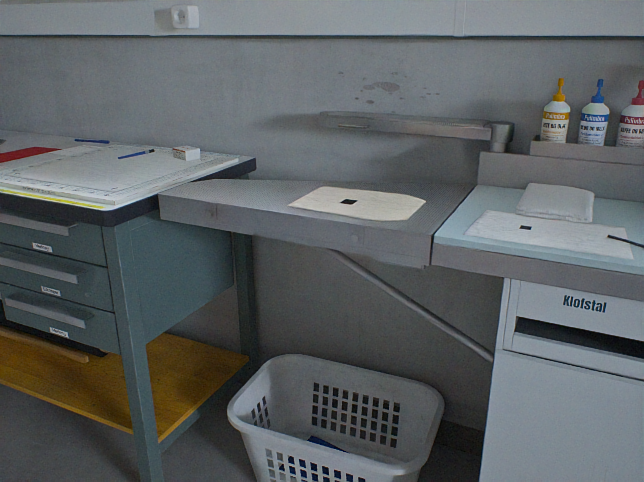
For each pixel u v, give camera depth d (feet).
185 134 6.139
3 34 6.593
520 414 3.533
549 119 4.143
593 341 3.368
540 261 3.125
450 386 5.695
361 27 4.701
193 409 5.575
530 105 4.509
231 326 6.779
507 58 4.471
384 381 5.652
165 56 5.920
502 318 3.440
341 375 5.831
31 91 6.982
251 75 5.541
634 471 3.323
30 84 6.949
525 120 4.562
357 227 3.555
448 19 4.380
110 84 6.379
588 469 3.450
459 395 5.683
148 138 6.391
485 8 4.239
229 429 6.219
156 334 5.083
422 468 5.659
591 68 4.238
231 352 6.494
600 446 3.367
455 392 5.692
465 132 4.392
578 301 3.201
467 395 5.641
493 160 4.347
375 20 4.631
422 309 3.941
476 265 3.298
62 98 6.785
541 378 3.392
